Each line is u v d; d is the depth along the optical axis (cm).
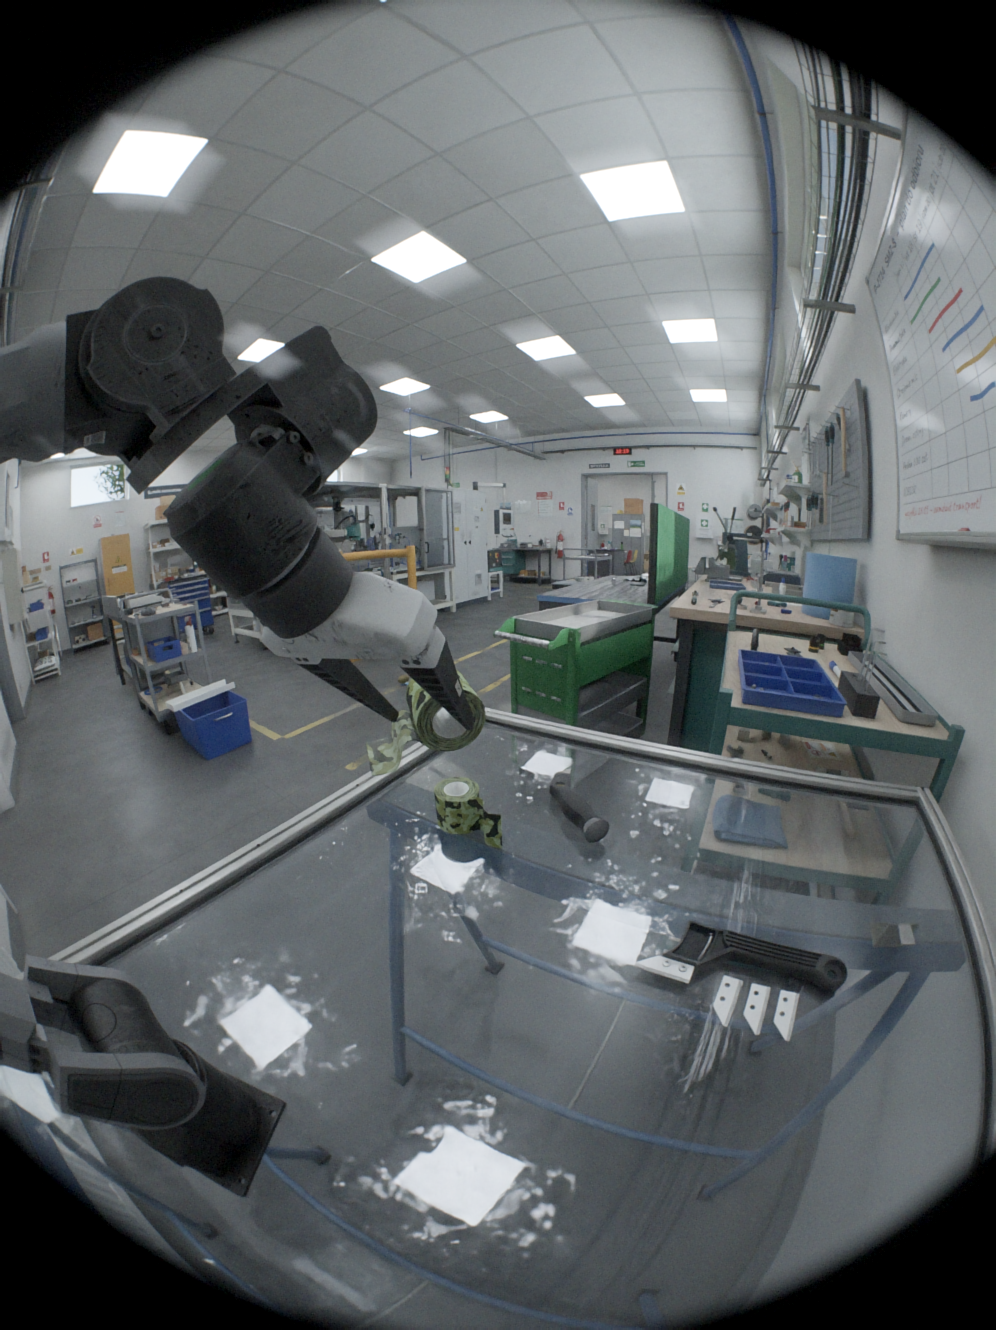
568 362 470.7
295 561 17.4
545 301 312.9
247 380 12.6
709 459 734.7
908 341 50.7
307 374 15.0
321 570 18.1
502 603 709.1
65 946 65.2
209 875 36.2
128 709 268.4
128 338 7.0
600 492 1459.9
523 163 125.3
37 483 362.7
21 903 68.4
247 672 365.5
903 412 67.2
